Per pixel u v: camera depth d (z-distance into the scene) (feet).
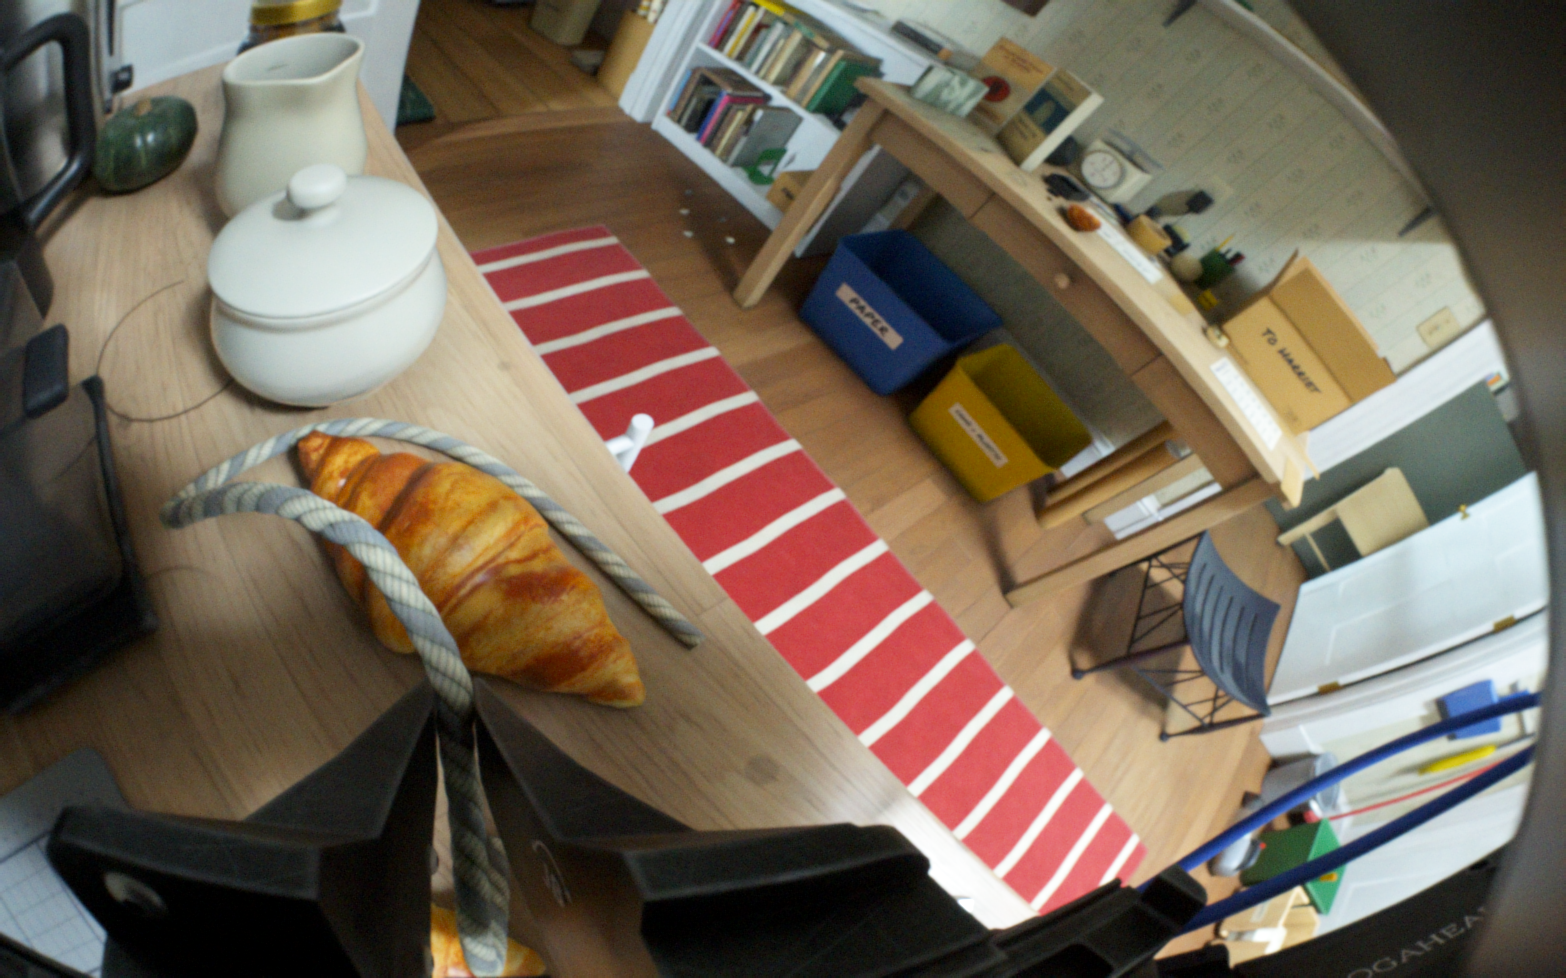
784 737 0.659
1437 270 2.841
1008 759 4.134
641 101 6.132
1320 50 2.521
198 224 0.587
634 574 0.662
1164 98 3.668
